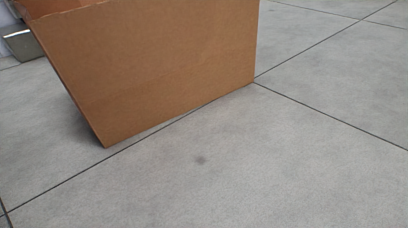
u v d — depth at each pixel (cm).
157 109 57.1
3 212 45.5
